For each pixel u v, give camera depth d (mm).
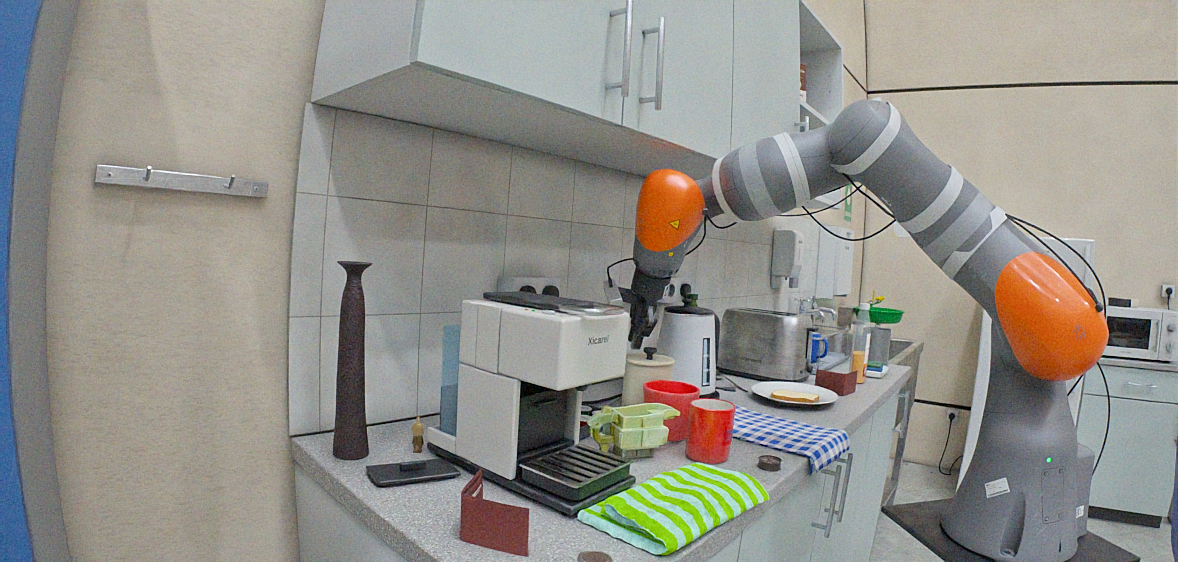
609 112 907
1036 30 2714
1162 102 2219
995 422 743
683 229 1038
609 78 903
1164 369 1918
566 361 701
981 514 705
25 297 327
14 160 244
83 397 611
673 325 1260
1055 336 633
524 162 1210
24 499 251
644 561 579
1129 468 1985
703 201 1059
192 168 725
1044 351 649
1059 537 625
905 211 785
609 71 903
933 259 808
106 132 627
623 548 608
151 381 686
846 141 793
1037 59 2721
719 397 1278
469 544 591
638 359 1139
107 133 628
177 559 697
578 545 610
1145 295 2284
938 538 749
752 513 742
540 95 791
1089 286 2095
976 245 733
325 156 877
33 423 344
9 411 238
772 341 1522
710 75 1153
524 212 1218
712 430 888
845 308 3061
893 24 3344
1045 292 651
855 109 795
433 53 653
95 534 607
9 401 239
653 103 999
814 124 1887
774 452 953
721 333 1648
